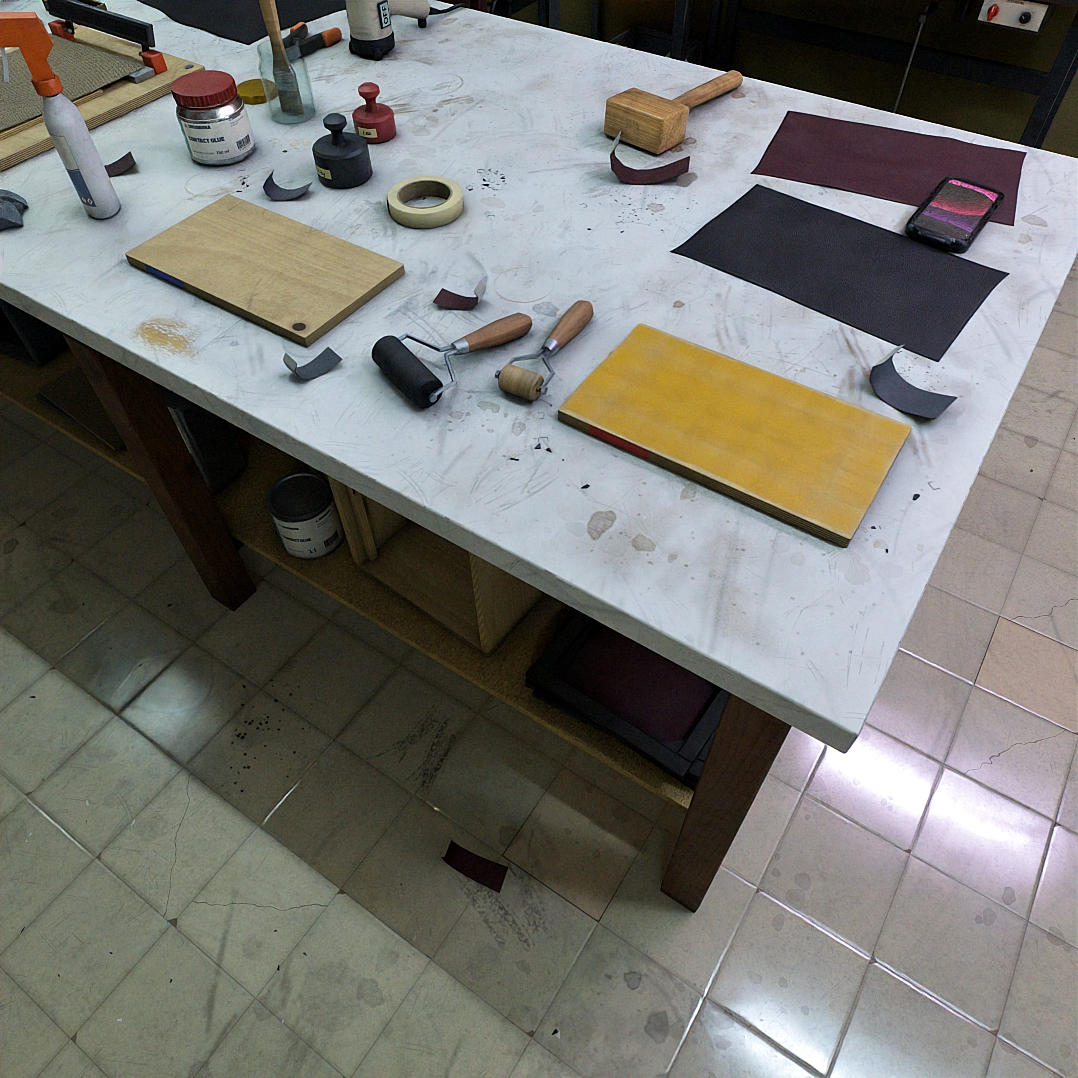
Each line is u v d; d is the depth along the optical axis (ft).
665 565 2.603
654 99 4.284
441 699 5.369
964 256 3.678
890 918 4.503
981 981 4.305
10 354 6.560
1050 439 6.831
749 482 2.756
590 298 3.504
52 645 5.656
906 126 4.471
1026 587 5.888
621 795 4.952
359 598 5.084
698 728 4.271
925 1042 4.135
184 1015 4.240
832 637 2.430
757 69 10.072
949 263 3.639
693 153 4.301
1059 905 4.537
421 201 4.021
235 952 4.426
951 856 4.709
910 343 3.289
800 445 2.864
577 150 4.333
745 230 3.824
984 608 5.778
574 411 2.984
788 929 4.473
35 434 6.980
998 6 6.863
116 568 6.071
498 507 2.764
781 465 2.804
